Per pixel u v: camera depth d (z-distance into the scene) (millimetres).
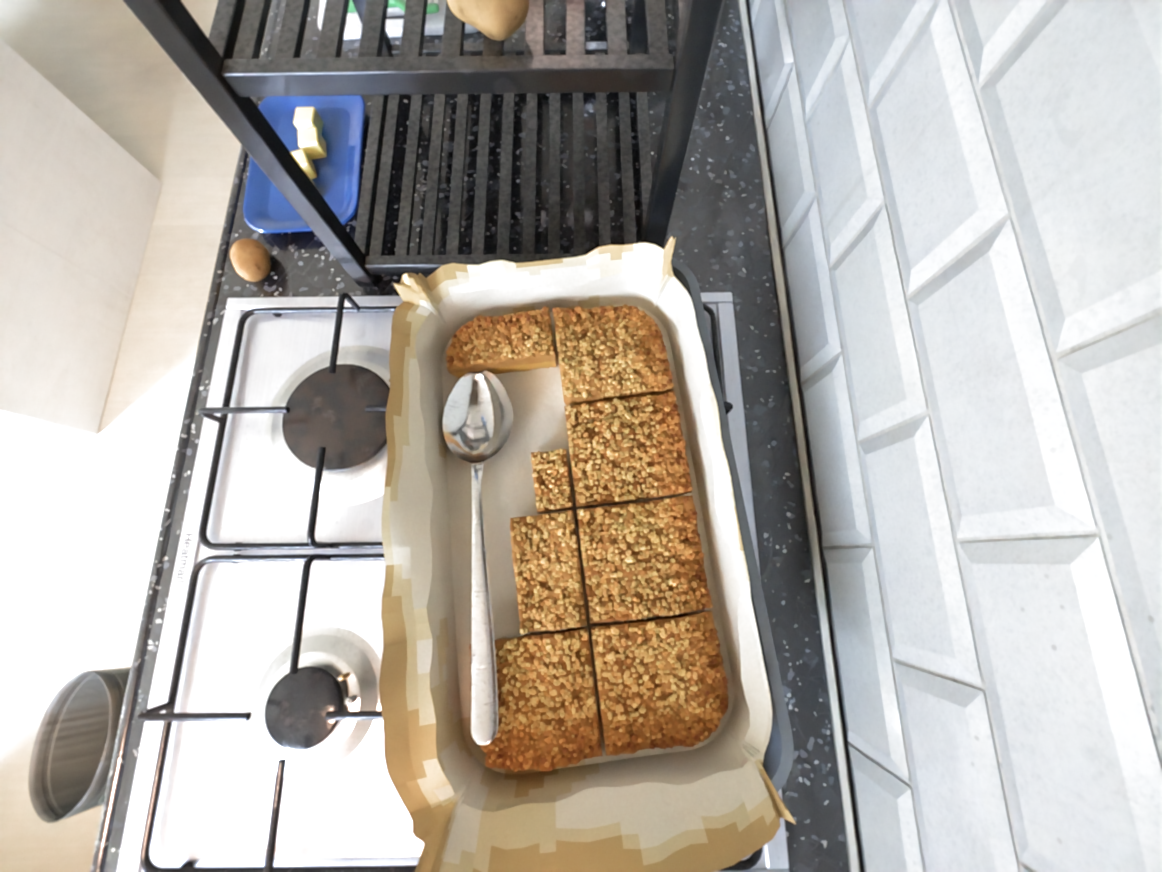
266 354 460
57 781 456
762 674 306
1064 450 202
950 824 266
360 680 381
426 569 321
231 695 384
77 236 1331
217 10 283
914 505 293
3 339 1156
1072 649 197
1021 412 220
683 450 357
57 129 1280
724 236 497
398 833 360
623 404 372
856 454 360
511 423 373
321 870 347
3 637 1243
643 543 344
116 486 1345
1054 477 205
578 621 328
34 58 1748
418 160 521
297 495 425
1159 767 170
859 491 355
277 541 415
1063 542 204
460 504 376
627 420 368
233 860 356
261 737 373
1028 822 218
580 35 282
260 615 400
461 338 385
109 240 1422
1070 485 200
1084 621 192
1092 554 192
